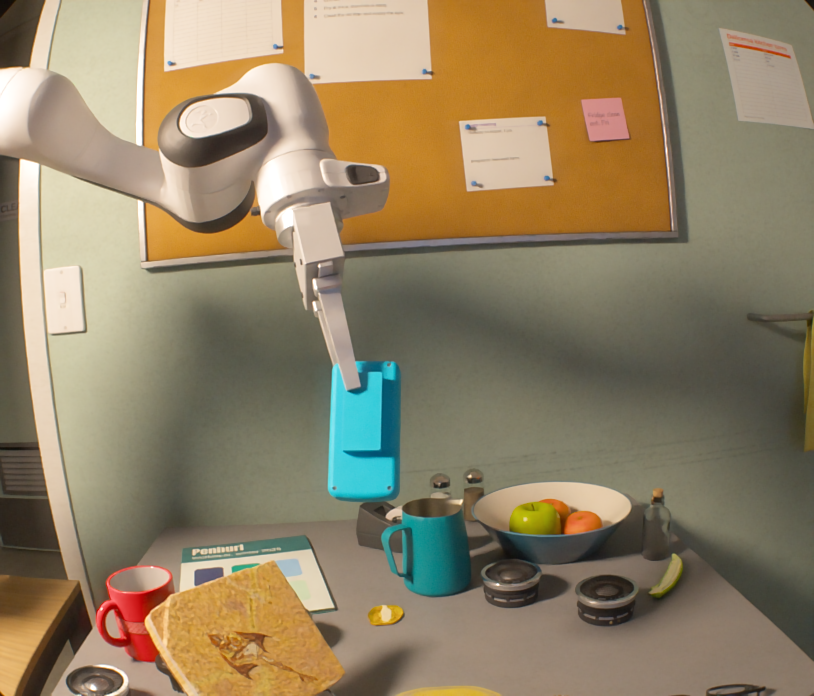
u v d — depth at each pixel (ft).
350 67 3.616
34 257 3.637
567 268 3.874
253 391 3.848
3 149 2.128
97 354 3.762
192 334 3.786
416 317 3.854
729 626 2.273
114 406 3.806
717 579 2.689
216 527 3.794
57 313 3.687
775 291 3.975
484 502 3.474
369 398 2.045
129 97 3.588
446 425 3.941
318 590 2.924
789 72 3.798
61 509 3.831
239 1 3.516
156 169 2.476
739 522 4.156
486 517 3.390
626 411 4.001
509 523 3.217
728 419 4.056
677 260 3.909
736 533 4.165
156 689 2.108
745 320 3.984
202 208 2.369
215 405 3.844
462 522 2.874
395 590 2.938
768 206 3.905
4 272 8.656
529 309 3.889
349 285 3.810
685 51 3.751
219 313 3.782
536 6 3.632
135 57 3.557
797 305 3.998
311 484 3.934
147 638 2.283
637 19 3.672
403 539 2.915
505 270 3.853
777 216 3.917
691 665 2.066
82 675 1.890
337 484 2.001
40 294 3.667
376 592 2.927
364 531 3.425
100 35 3.516
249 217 3.690
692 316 3.957
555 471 4.017
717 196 3.877
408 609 2.752
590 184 3.783
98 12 3.490
